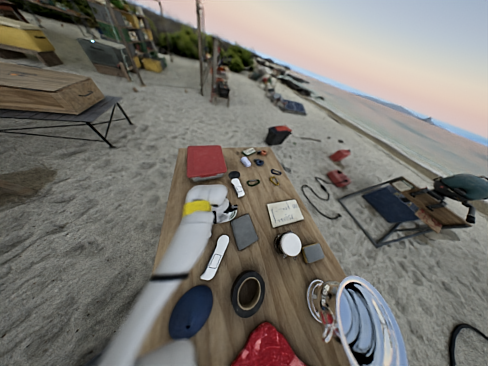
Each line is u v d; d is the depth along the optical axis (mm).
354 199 1962
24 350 537
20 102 908
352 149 3676
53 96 935
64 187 999
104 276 738
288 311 439
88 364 504
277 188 856
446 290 1290
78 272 722
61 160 1142
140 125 1794
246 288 451
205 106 2918
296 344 391
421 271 1369
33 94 894
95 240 835
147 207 1064
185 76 4243
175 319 347
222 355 341
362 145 4277
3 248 709
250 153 1036
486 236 2281
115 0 2745
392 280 1206
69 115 1059
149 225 977
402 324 978
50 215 860
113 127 1618
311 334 415
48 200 914
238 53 9342
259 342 365
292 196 841
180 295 396
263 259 530
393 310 1029
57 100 960
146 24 3837
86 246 804
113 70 2637
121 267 782
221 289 431
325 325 371
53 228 820
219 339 358
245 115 3222
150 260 840
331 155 2773
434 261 1521
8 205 838
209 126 2317
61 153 1187
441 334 1003
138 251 855
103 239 849
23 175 980
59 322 602
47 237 785
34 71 1007
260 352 353
